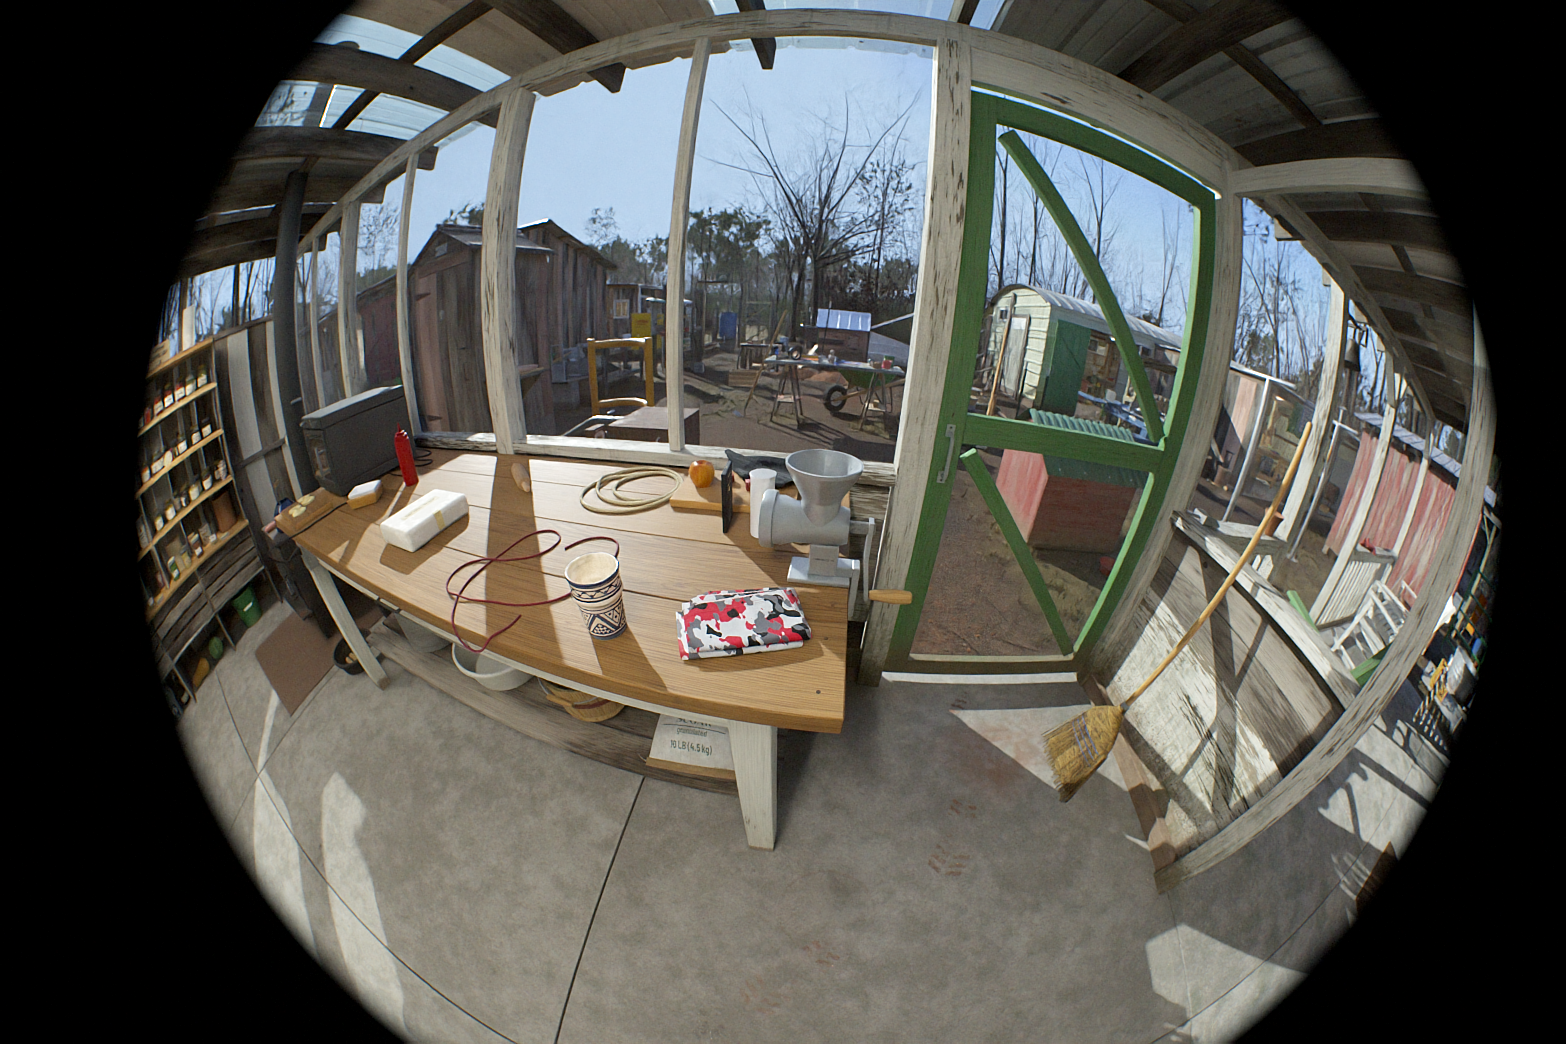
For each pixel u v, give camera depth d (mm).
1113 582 1287
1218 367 858
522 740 1037
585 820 854
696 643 530
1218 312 801
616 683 473
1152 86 478
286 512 554
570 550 722
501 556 667
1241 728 612
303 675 723
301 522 550
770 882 793
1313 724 361
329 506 672
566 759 1028
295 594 873
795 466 670
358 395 856
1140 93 529
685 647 533
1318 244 338
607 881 696
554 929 501
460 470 1015
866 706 1416
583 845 777
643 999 393
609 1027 276
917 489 1134
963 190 779
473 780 825
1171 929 408
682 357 1074
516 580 613
